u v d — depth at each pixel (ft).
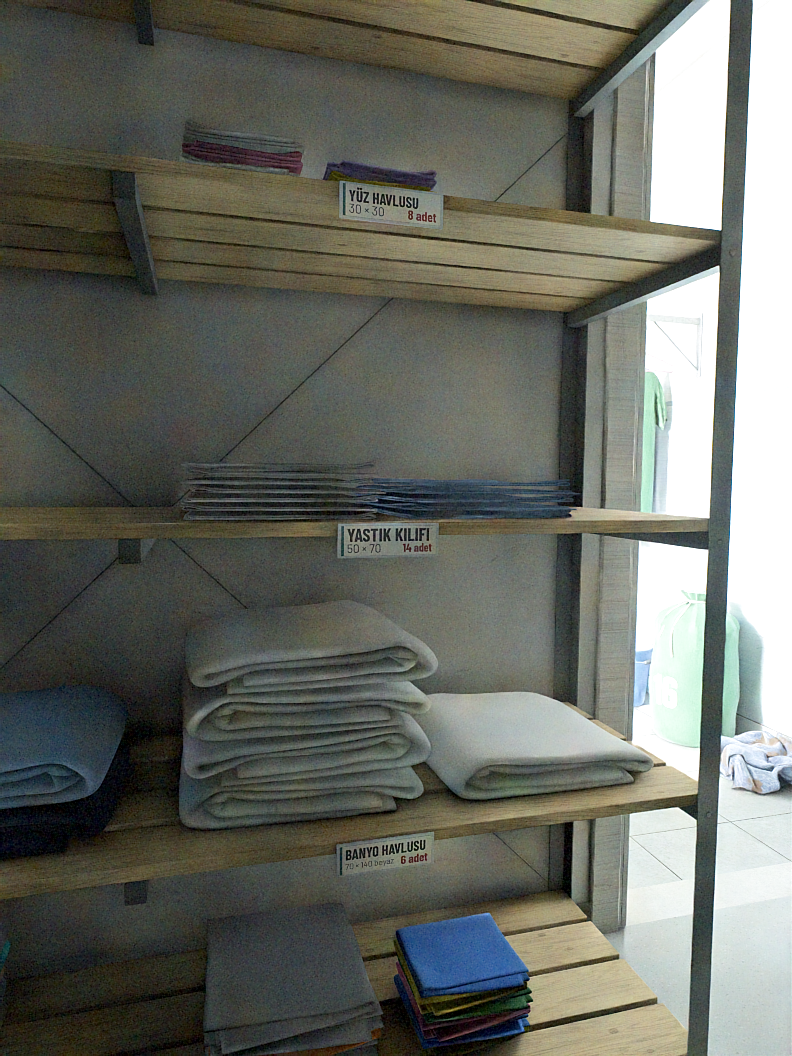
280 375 4.157
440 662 4.558
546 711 4.056
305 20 3.717
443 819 3.099
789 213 8.096
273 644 3.116
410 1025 3.634
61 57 3.734
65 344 3.835
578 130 4.507
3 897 2.579
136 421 3.960
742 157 3.190
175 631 4.097
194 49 3.907
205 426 4.063
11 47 3.669
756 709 8.643
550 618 4.752
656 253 3.367
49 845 2.790
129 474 3.970
